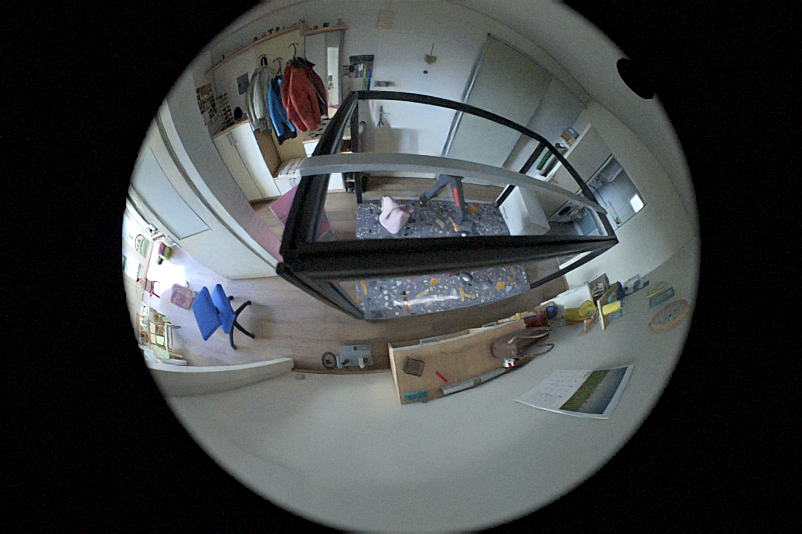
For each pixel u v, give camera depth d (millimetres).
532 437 179
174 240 451
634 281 772
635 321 308
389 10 447
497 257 218
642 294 453
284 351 1215
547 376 486
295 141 1605
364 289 916
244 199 773
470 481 104
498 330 868
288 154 1733
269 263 1310
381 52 910
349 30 596
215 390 229
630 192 1568
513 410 357
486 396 544
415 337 1555
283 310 1404
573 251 283
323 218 1603
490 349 809
